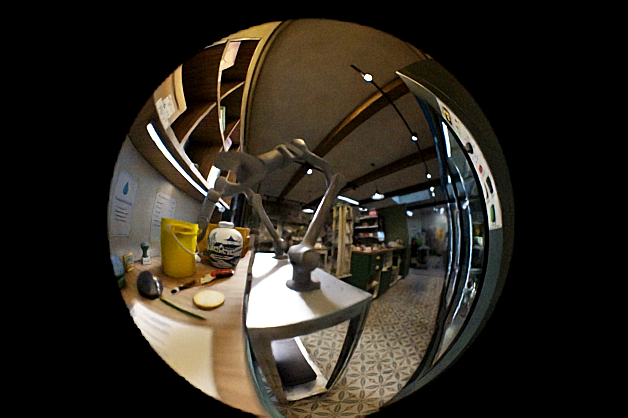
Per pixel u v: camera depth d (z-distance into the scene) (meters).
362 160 2.291
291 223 6.392
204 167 0.385
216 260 0.382
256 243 5.382
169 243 0.167
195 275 0.245
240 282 0.322
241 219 3.675
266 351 0.114
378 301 1.373
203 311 0.119
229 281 0.304
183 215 0.449
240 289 0.274
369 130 1.420
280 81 0.681
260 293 0.241
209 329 0.082
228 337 0.089
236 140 0.684
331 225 6.945
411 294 1.302
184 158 0.179
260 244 5.410
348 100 0.951
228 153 0.177
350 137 1.682
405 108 0.739
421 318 0.631
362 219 3.620
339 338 0.723
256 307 0.177
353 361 0.398
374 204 5.330
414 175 2.285
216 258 0.381
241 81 0.205
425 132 0.943
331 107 1.120
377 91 0.664
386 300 1.349
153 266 0.114
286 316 0.167
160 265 0.153
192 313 0.090
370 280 1.584
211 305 0.144
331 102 1.031
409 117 0.854
